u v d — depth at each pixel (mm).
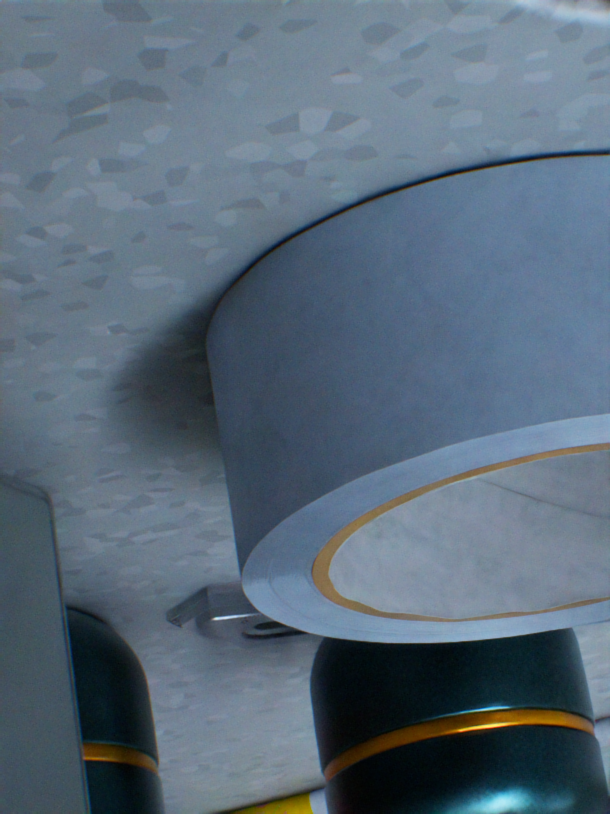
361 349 374
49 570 464
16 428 441
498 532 456
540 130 369
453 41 340
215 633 550
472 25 337
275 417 386
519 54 347
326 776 539
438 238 374
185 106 344
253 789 729
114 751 522
